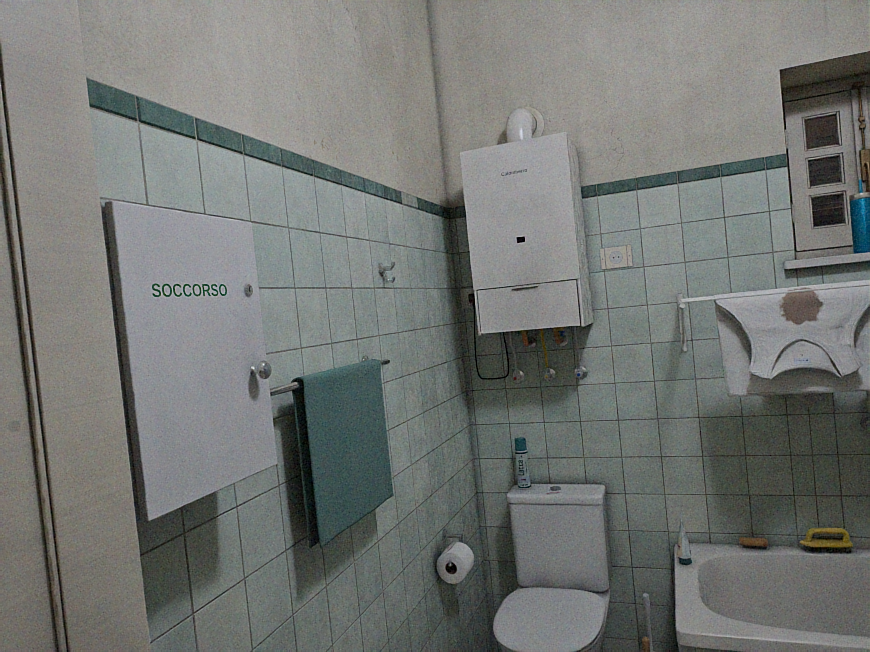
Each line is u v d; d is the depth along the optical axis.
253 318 1.160
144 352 0.915
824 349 1.917
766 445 2.355
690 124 2.384
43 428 0.762
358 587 1.732
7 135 0.755
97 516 0.816
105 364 0.846
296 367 1.541
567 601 2.298
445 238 2.668
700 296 2.405
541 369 2.637
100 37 1.076
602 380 2.551
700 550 2.387
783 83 2.435
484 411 2.735
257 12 1.519
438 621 2.241
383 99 2.185
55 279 0.790
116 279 0.889
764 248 2.319
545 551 2.495
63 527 0.772
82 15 1.046
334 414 1.533
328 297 1.714
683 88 2.385
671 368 2.456
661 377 2.471
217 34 1.370
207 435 1.022
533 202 2.310
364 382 1.694
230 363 1.089
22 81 0.771
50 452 0.765
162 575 1.100
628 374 2.515
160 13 1.214
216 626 1.211
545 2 2.546
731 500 2.408
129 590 0.851
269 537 1.387
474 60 2.662
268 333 1.447
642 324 2.484
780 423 2.334
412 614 2.044
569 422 2.608
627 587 2.565
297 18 1.691
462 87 2.687
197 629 1.165
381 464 1.747
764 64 2.287
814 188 2.497
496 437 2.722
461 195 2.717
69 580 0.774
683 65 2.381
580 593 2.353
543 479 2.661
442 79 2.716
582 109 2.519
